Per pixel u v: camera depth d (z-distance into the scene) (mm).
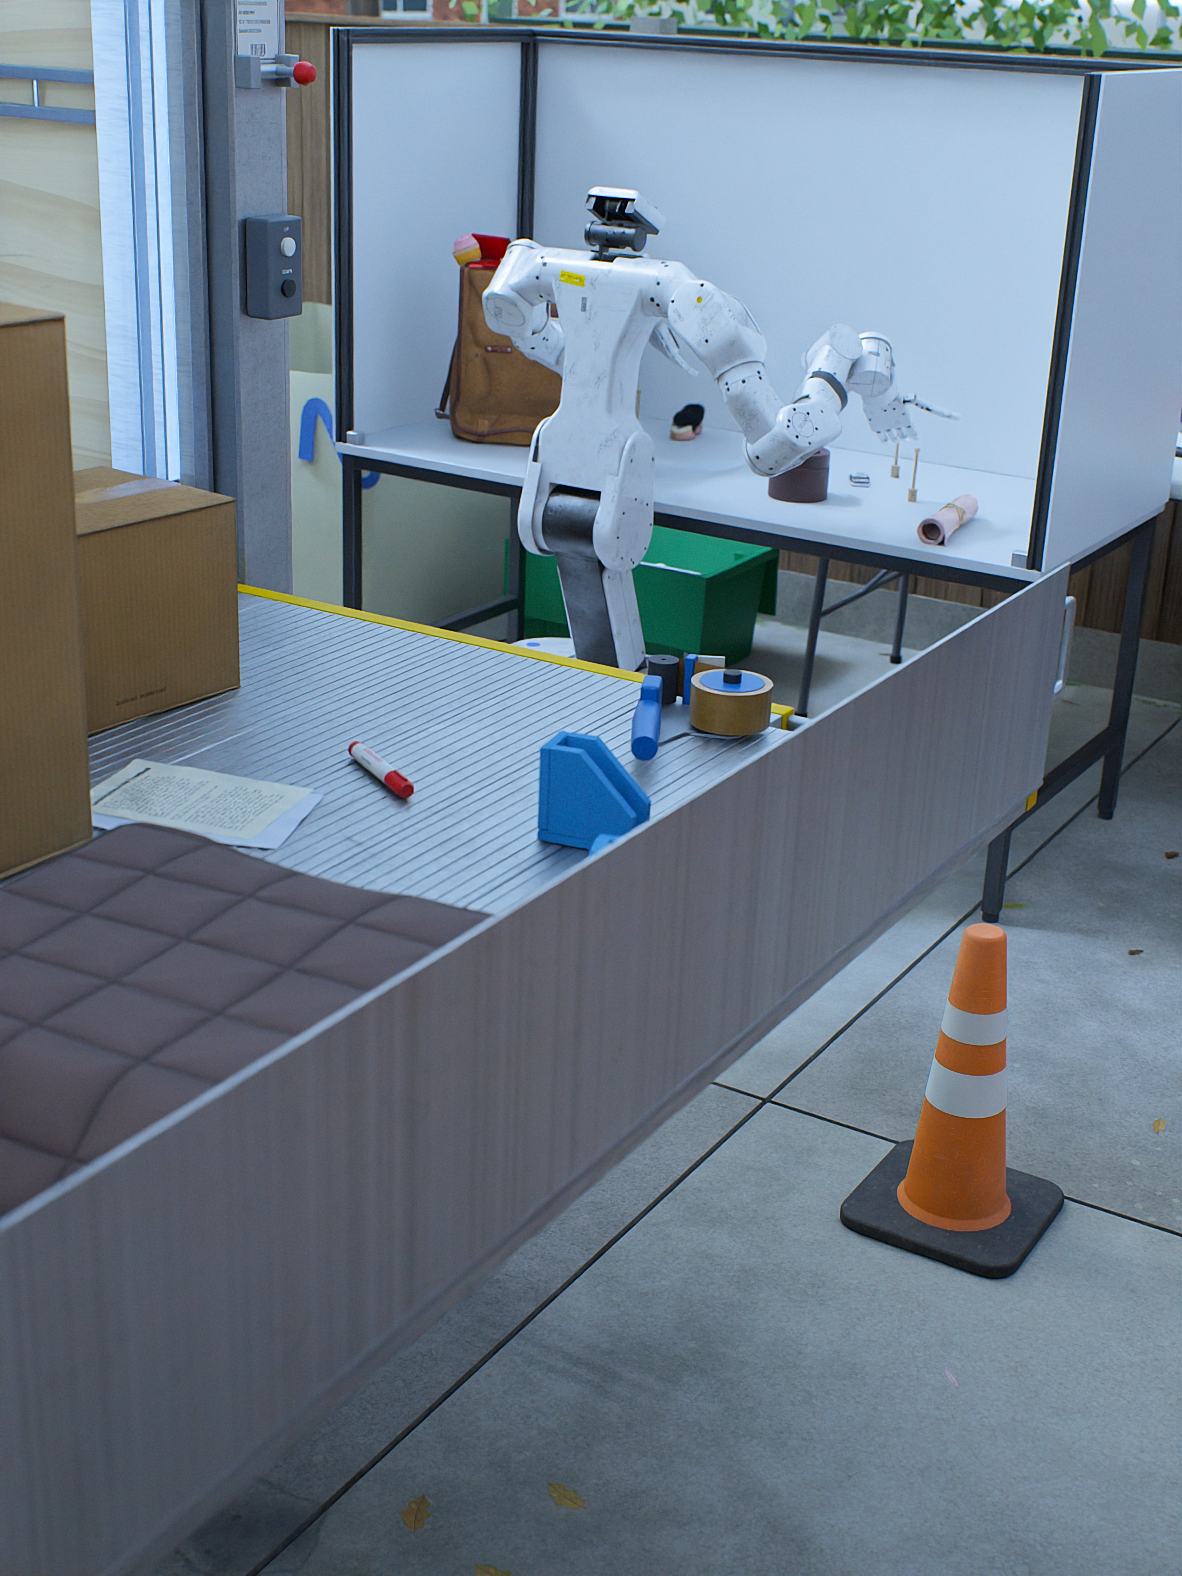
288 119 6228
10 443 1813
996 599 5500
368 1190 1257
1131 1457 2570
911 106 4358
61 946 1549
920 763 1933
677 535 5597
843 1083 3416
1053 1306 2859
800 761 1686
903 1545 2410
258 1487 2460
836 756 1750
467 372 4515
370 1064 1227
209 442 2848
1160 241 3875
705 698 2341
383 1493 2458
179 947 1554
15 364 1797
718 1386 2669
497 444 4577
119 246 2832
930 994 3730
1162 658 5303
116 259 2841
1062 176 4231
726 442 4689
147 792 2133
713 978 1632
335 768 2229
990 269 4369
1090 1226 3048
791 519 4042
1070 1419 2634
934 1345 2767
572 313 3868
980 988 2894
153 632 2328
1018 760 2193
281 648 2611
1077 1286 2905
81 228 2930
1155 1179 3176
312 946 1556
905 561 3895
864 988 3742
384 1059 1239
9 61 2908
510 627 5272
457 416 4562
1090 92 3458
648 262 3799
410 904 1634
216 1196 1123
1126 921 4056
